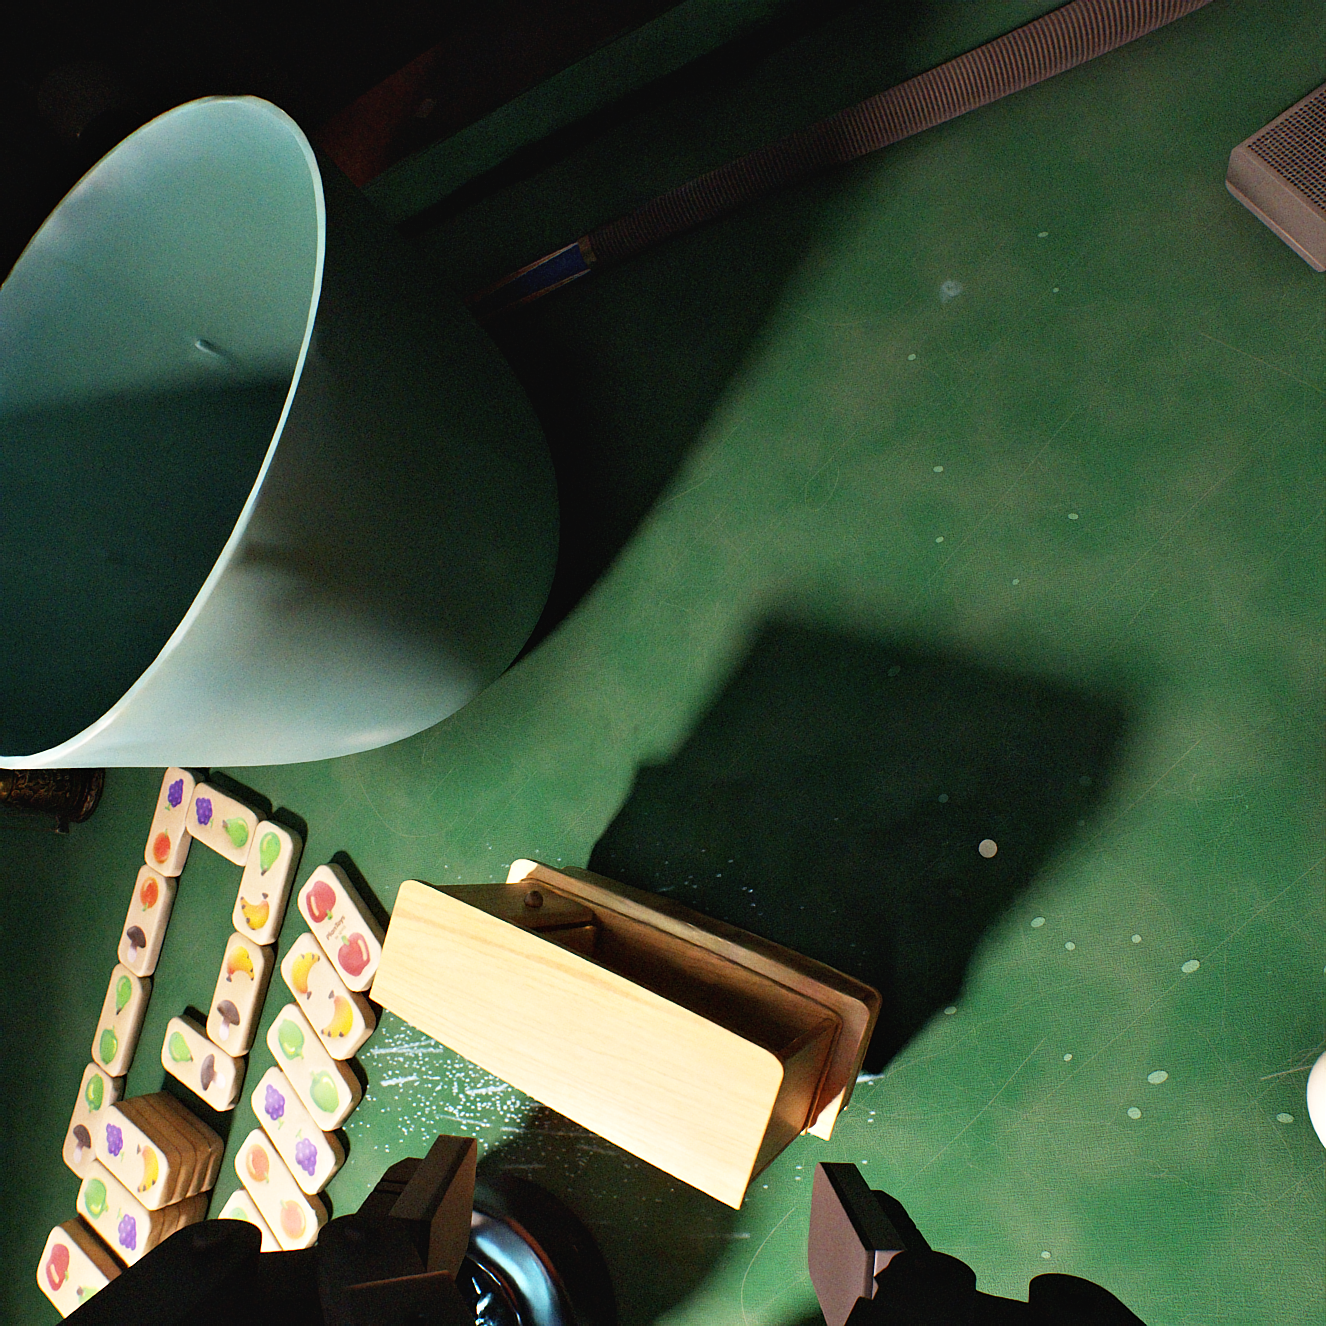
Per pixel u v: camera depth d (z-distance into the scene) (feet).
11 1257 1.951
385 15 6.107
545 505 1.373
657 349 1.619
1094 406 1.242
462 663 1.289
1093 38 1.285
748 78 1.671
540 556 1.380
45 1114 2.004
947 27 1.487
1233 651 1.095
